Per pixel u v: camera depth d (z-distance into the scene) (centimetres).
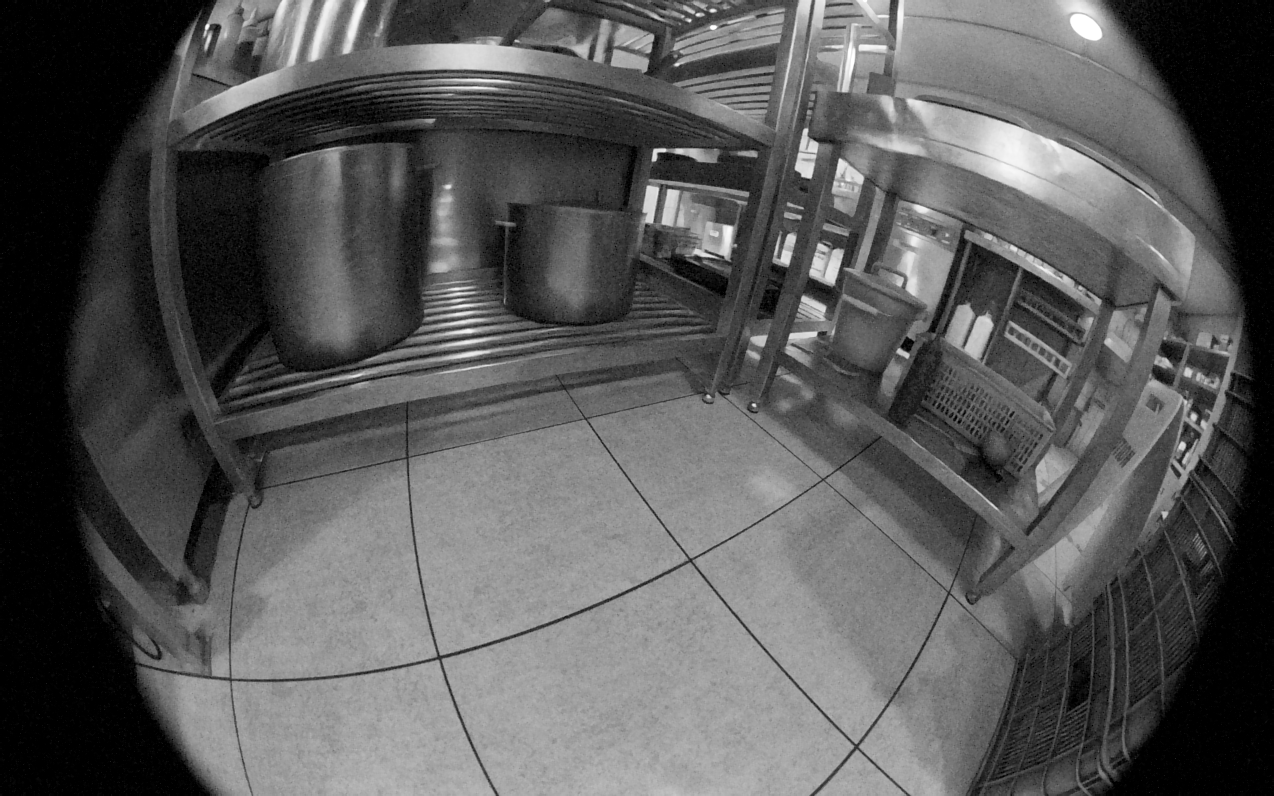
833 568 52.5
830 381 70.1
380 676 24.3
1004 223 45.7
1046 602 38.9
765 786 22.1
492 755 21.7
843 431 92.3
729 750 26.7
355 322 42.4
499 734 24.3
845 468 77.7
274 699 12.1
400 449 57.3
